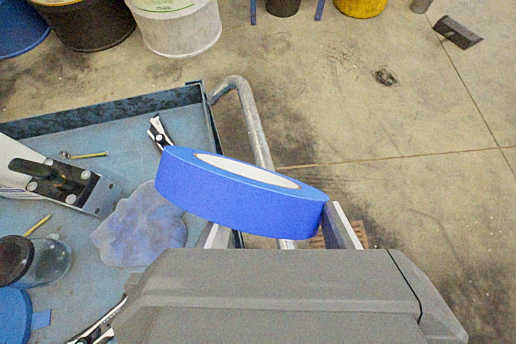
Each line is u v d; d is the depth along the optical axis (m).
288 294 0.078
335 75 1.618
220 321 0.073
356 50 1.708
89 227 0.423
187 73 1.634
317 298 0.076
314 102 1.532
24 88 1.597
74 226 0.423
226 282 0.083
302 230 0.143
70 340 0.348
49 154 0.479
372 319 0.072
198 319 0.074
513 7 1.883
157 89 1.583
